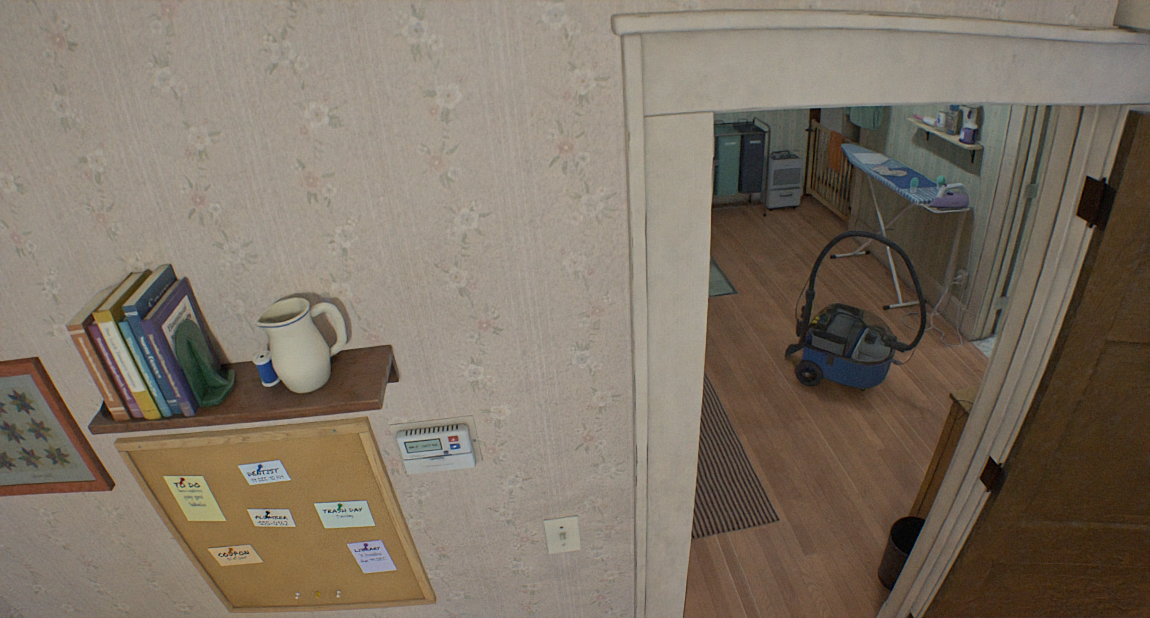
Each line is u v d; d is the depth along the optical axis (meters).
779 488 2.715
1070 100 0.849
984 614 1.570
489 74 0.754
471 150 0.800
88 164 0.718
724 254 4.824
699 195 0.856
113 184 0.739
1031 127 2.827
